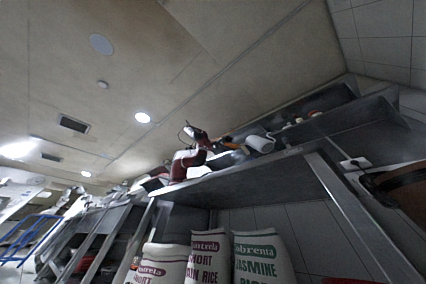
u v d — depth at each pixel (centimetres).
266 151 68.1
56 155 310.9
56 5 105.8
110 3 103.7
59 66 144.4
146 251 65.8
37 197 566.9
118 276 61.8
